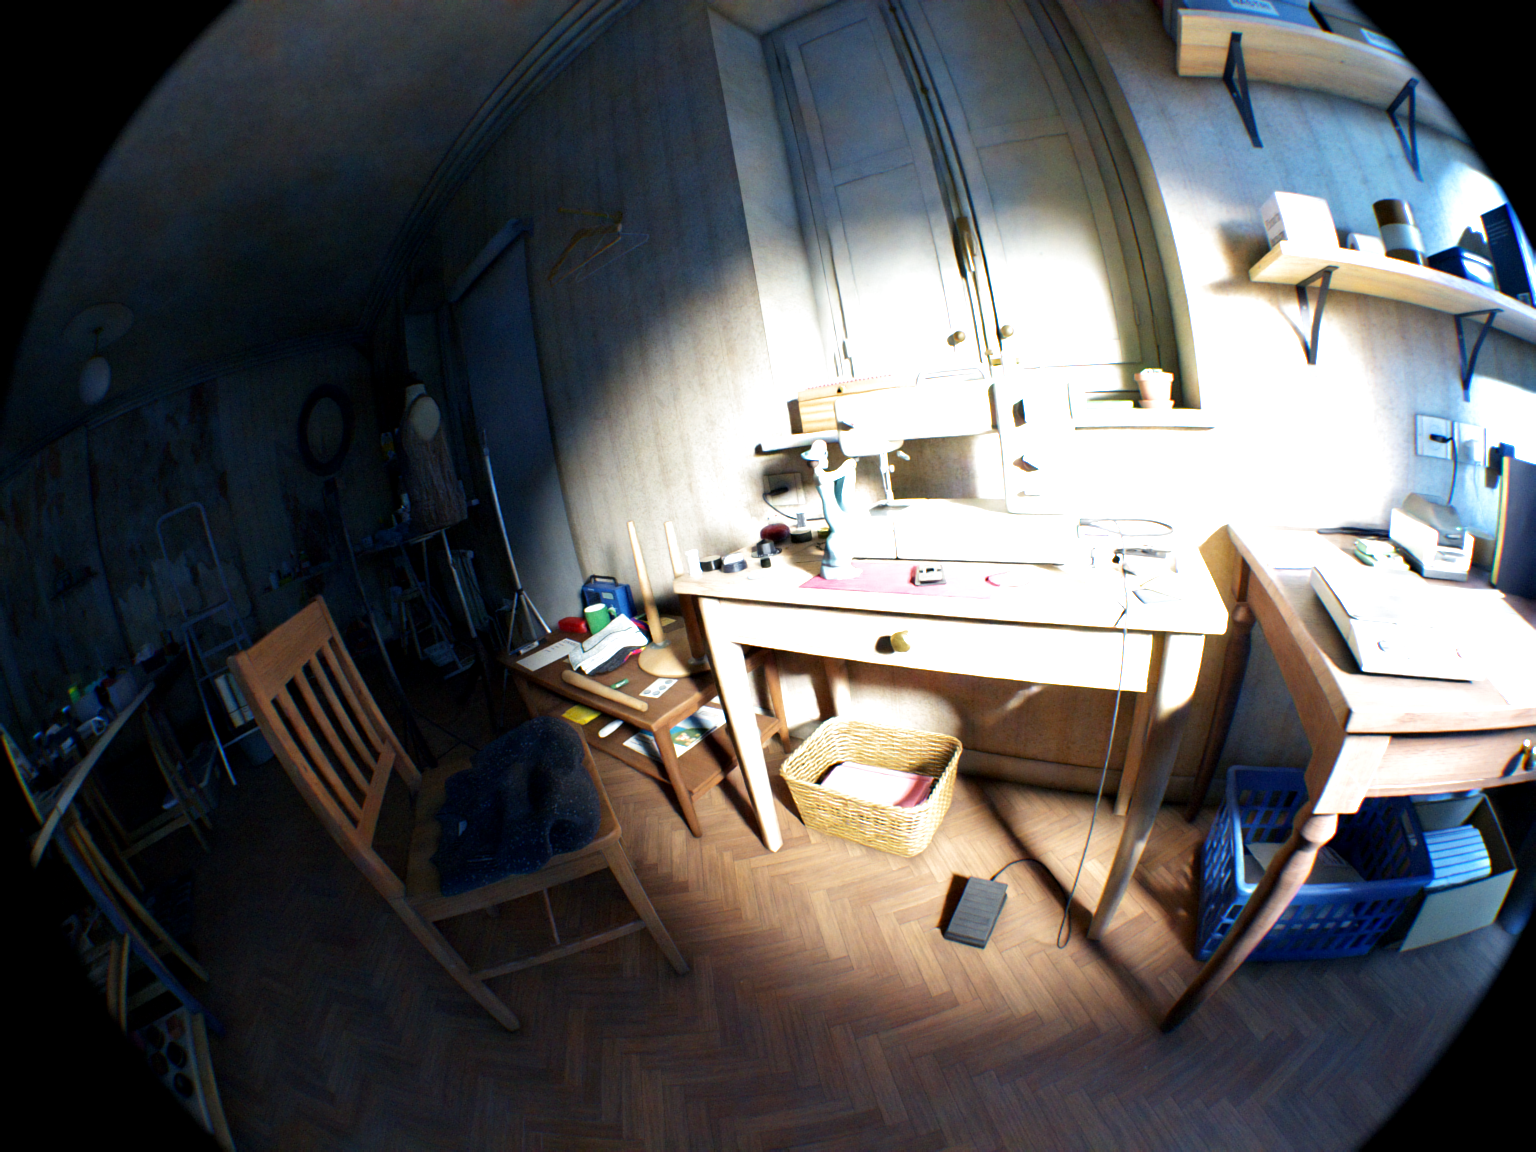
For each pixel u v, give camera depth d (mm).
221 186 654
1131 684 580
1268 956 458
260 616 2790
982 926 809
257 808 1251
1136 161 702
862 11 849
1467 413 285
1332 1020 238
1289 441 635
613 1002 752
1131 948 661
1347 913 345
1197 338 688
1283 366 592
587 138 1288
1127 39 432
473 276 1828
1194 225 592
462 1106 426
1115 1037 493
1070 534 665
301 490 3092
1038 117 817
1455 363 273
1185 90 435
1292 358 573
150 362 1251
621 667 1393
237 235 1061
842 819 1138
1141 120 538
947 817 1184
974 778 1304
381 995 637
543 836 582
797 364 1349
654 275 1354
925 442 1105
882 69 947
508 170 1579
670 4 883
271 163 804
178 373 1688
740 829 1271
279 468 2871
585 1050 628
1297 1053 236
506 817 629
